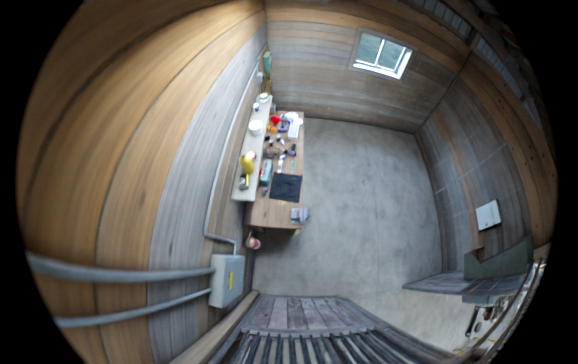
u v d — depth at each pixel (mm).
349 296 2017
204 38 560
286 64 2339
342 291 2061
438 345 1150
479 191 1433
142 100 343
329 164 2988
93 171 206
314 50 2050
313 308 1553
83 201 173
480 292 544
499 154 968
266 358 615
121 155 312
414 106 2642
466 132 1683
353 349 618
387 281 2067
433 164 2742
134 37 201
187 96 587
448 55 1296
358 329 903
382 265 2197
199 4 388
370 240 2391
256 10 1146
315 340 878
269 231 2485
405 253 2246
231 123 1191
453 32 912
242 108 1404
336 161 3017
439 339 1231
